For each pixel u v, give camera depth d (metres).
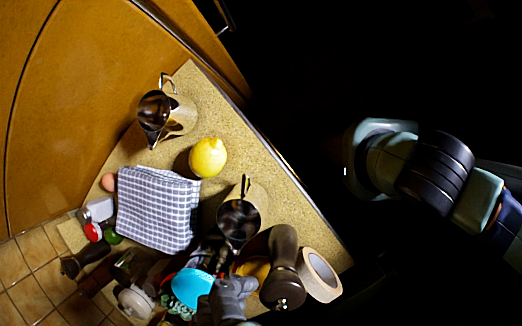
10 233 0.171
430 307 0.649
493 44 0.330
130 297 0.333
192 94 0.327
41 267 0.238
